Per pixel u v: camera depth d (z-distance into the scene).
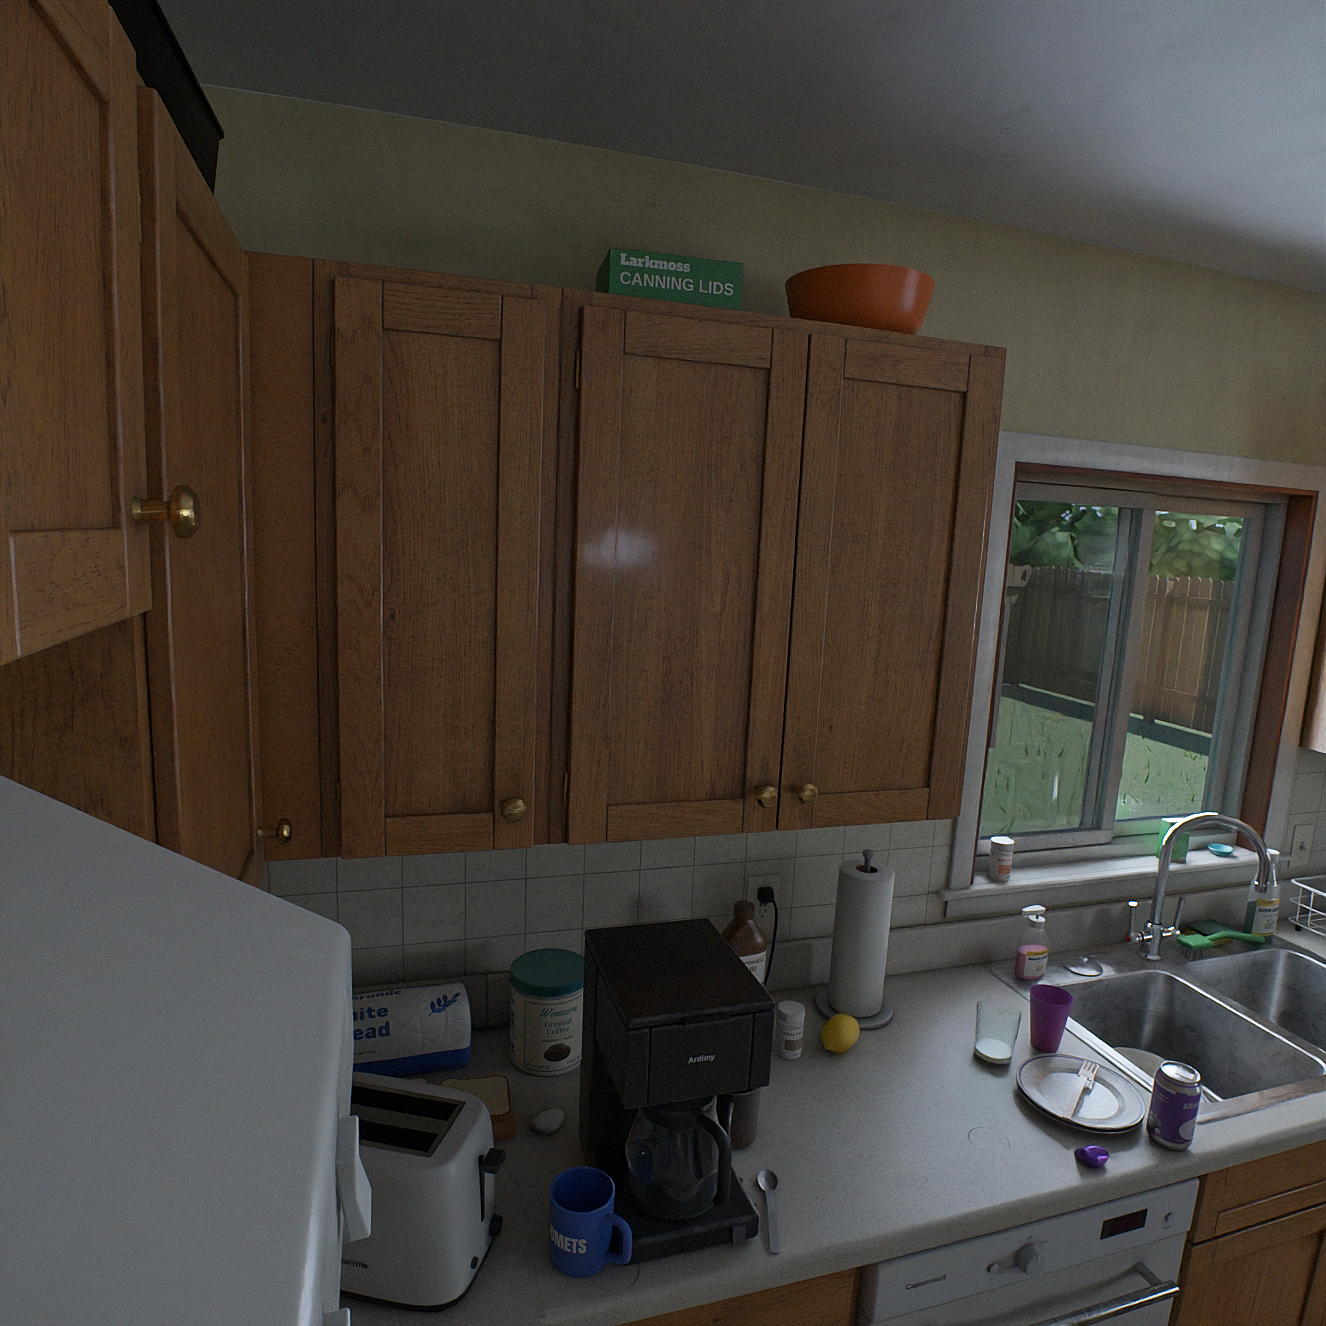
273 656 1.082
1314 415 1.951
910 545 1.317
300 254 1.285
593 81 1.175
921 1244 1.137
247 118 1.233
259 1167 0.204
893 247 1.569
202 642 0.762
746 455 1.213
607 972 1.104
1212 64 1.040
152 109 0.569
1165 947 1.984
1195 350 1.816
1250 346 1.860
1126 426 1.793
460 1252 0.977
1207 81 1.080
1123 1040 1.873
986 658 1.770
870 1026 1.604
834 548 1.279
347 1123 0.255
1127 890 2.005
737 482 1.216
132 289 0.525
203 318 0.760
